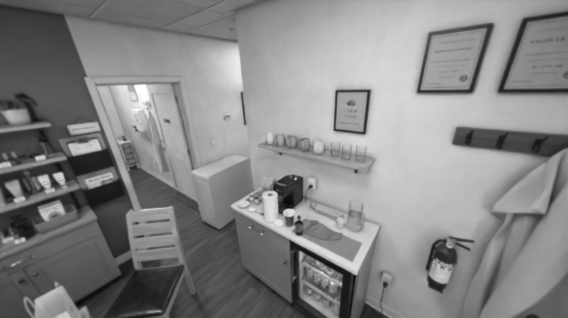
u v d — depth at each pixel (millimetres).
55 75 1772
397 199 1443
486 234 1189
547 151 935
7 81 1591
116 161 2221
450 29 999
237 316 1842
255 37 1763
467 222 1227
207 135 3042
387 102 1289
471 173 1142
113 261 2116
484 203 1149
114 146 2181
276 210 1657
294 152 1640
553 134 911
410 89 1193
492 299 1146
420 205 1361
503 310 1092
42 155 1649
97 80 1975
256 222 1774
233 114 3341
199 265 2376
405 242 1507
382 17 1169
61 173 1787
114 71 2069
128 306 1499
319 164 1767
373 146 1430
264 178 2190
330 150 1655
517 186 1004
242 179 3160
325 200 1852
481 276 1205
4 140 1635
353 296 1429
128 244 2495
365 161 1403
